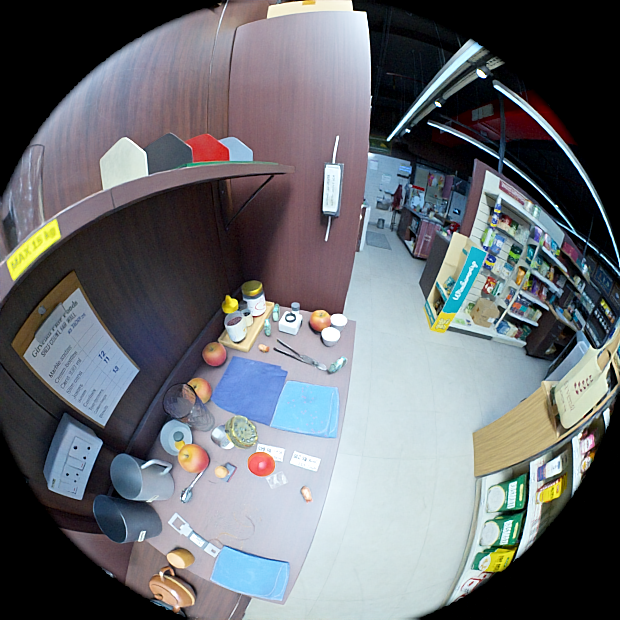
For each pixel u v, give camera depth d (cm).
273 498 26.3
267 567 12.0
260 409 41.8
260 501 25.4
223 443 31.3
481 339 172.1
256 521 21.6
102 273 19.1
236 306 49.3
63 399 9.7
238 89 23.5
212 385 45.9
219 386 44.9
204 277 48.6
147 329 31.9
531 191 183.8
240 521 21.1
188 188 32.5
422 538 41.5
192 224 38.4
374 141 337.4
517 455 37.9
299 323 60.9
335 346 57.7
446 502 58.2
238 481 28.4
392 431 109.3
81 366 14.6
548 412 28.7
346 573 31.3
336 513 69.1
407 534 48.0
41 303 7.0
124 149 9.1
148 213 25.1
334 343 56.5
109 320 22.1
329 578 29.0
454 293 147.7
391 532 52.4
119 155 9.6
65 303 11.6
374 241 386.8
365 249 345.6
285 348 56.8
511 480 31.5
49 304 8.6
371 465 92.4
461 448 87.4
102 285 19.6
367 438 107.3
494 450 60.9
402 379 141.5
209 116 25.4
